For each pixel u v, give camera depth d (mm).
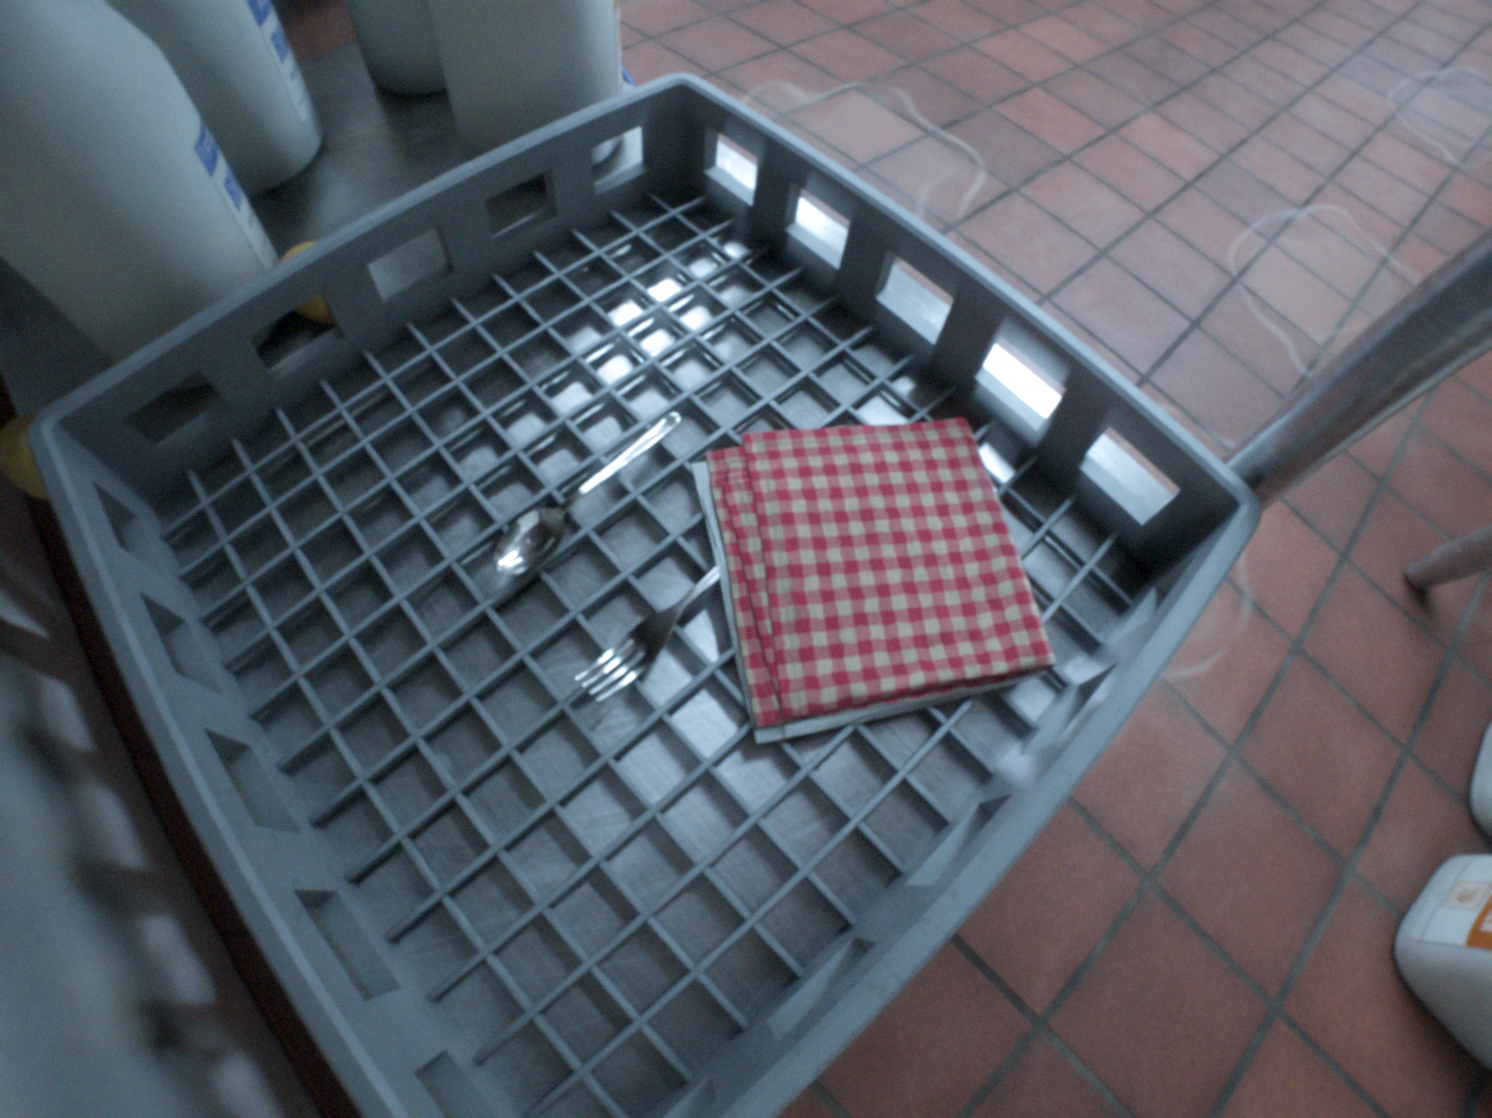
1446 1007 500
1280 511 744
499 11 432
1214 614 680
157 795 426
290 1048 367
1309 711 638
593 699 390
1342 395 299
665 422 455
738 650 393
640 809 366
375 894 335
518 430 463
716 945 338
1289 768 611
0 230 323
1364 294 944
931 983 521
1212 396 813
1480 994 472
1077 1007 514
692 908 345
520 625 405
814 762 370
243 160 523
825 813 370
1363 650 672
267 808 321
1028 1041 502
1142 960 532
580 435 451
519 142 447
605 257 522
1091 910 550
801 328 516
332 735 359
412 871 342
